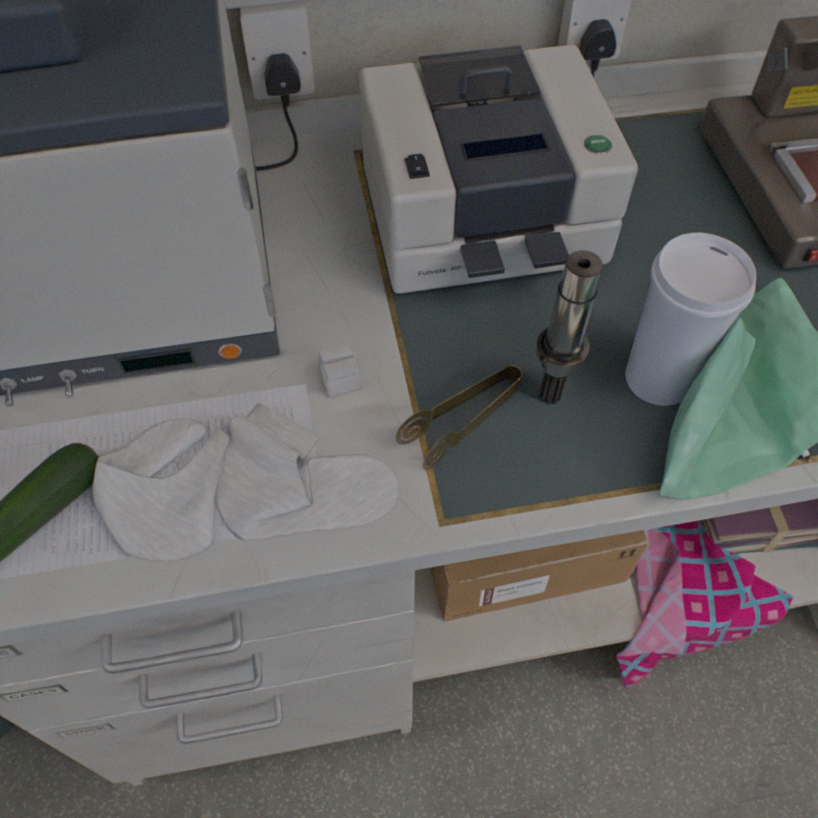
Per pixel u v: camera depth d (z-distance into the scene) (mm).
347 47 1025
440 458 827
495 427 849
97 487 779
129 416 854
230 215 715
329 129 1100
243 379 882
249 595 771
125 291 766
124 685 952
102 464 780
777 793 1447
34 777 1458
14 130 613
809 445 808
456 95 959
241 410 859
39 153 632
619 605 1379
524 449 834
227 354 865
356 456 827
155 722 1095
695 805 1437
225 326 831
